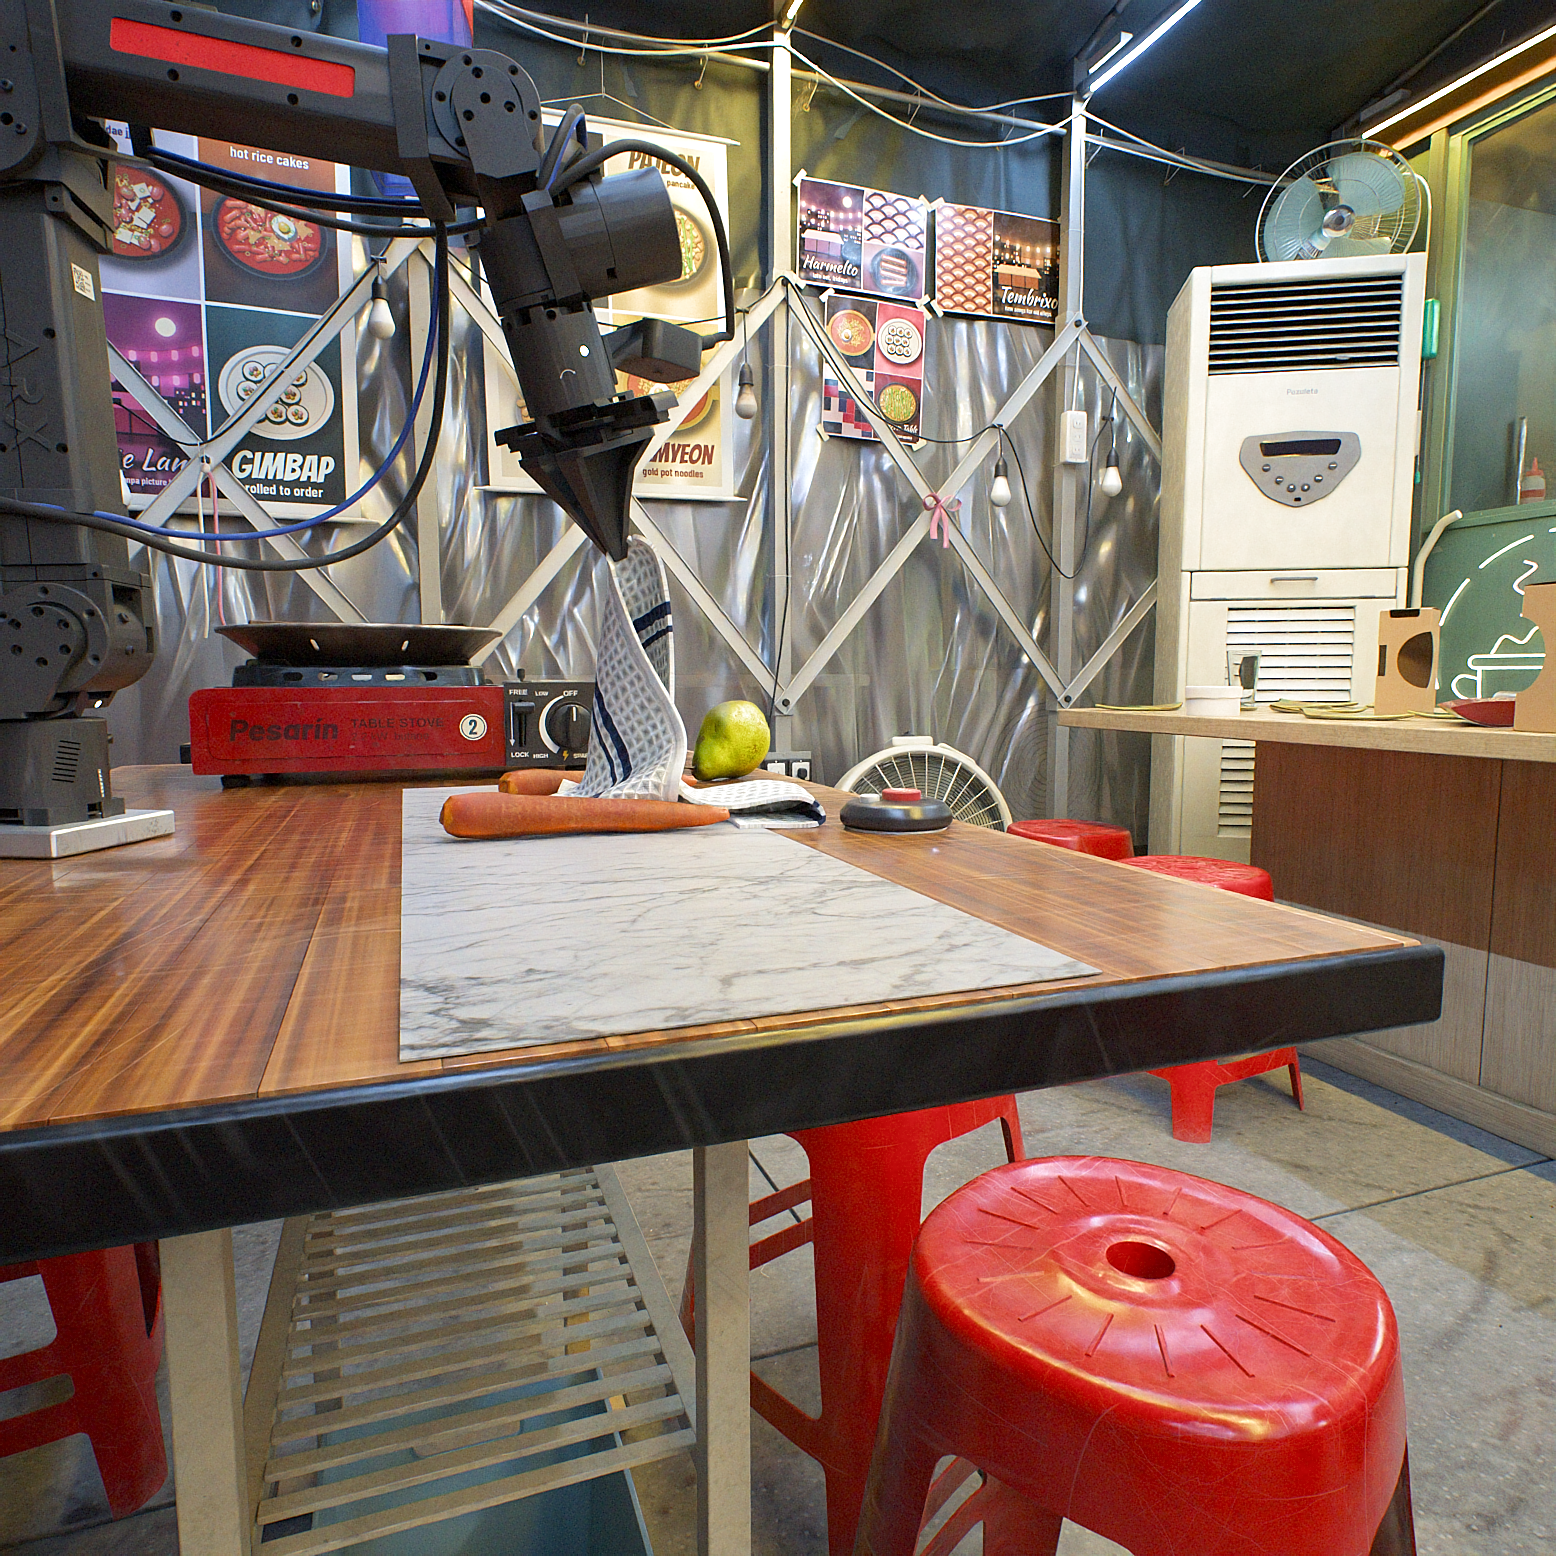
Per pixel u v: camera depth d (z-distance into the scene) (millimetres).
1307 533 2877
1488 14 3019
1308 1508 509
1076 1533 986
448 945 363
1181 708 2592
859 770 2731
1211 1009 329
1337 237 3171
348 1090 241
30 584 547
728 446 2848
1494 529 3090
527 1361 1235
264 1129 233
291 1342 665
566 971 331
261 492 2457
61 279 542
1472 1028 1887
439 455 3908
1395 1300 1351
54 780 562
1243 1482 507
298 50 548
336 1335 674
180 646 2680
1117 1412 526
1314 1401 526
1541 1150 1758
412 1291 719
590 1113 259
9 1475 1061
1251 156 3425
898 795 641
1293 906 2260
